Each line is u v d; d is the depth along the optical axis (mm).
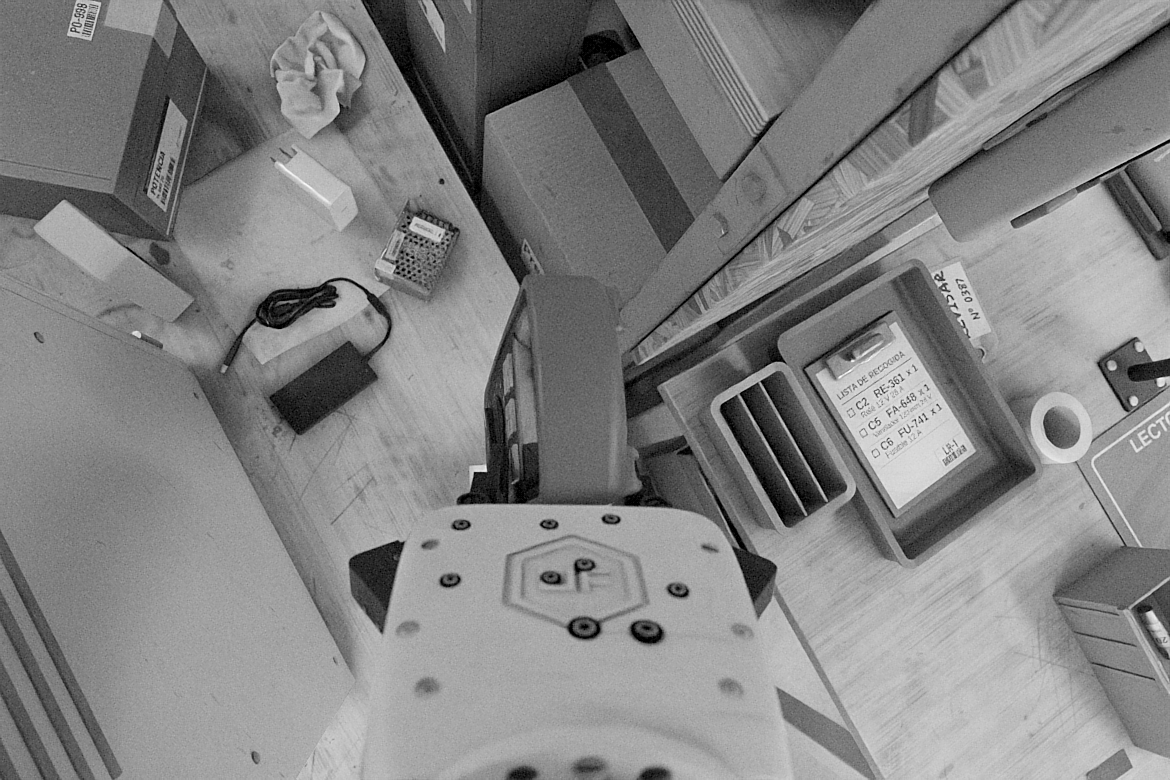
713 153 328
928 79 213
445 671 146
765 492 561
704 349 1152
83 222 510
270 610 506
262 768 371
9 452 303
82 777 243
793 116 264
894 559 604
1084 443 630
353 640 630
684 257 407
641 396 1544
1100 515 668
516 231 774
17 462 304
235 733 363
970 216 414
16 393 332
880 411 635
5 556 264
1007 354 677
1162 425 693
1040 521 656
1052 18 171
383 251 657
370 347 672
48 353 384
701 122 324
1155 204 709
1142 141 313
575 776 120
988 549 642
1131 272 718
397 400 669
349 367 648
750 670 153
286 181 642
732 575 186
